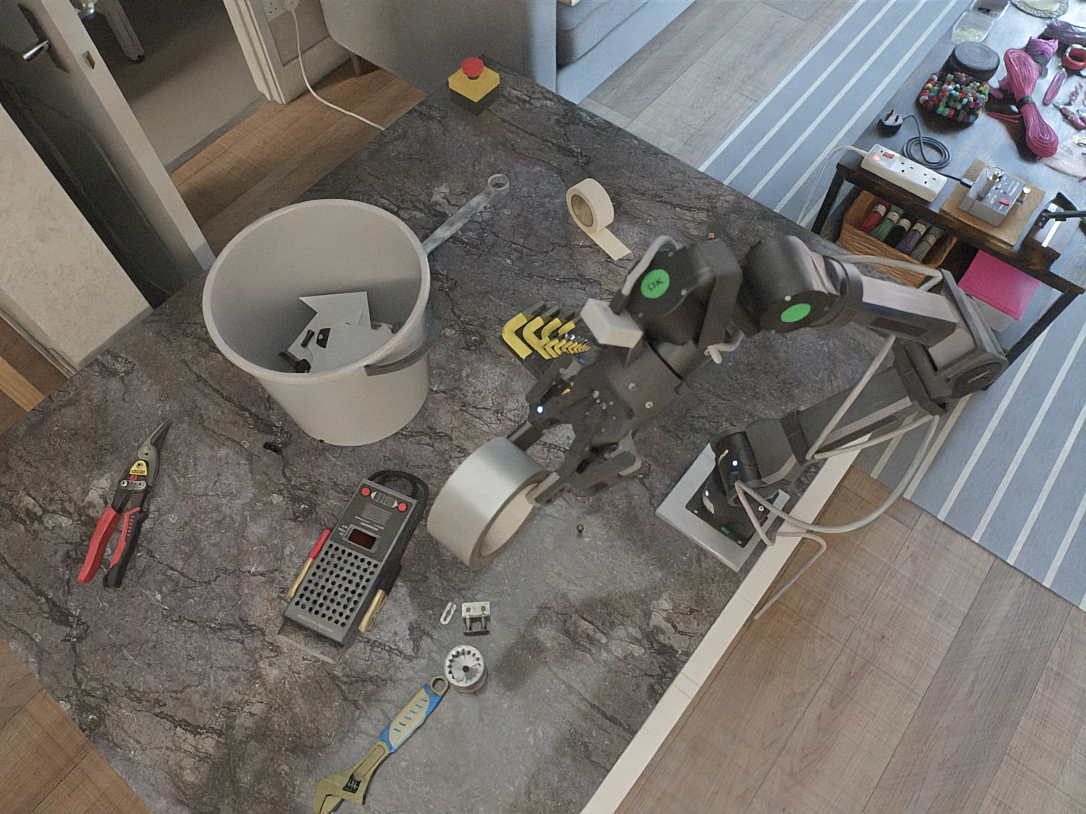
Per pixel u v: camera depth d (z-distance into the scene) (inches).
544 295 48.65
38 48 43.79
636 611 39.11
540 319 46.78
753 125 97.57
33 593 39.60
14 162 38.50
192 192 92.73
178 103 100.43
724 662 66.19
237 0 88.15
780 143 96.01
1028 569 69.73
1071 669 65.59
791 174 93.45
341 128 97.85
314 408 38.40
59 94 49.93
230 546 40.83
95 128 50.92
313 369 43.32
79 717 36.68
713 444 37.31
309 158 95.32
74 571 40.17
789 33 106.74
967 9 81.26
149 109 99.94
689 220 51.60
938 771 61.85
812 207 90.87
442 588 39.72
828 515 72.57
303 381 34.69
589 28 82.42
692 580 39.87
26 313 43.83
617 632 38.61
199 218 90.70
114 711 36.82
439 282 49.18
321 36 99.13
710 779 61.77
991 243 65.90
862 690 64.97
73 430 44.20
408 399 41.83
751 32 106.82
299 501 42.05
